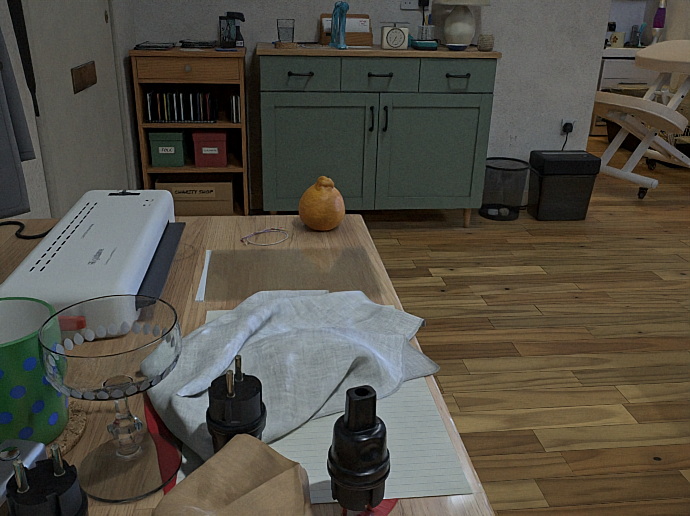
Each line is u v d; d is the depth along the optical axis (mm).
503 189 3532
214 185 3000
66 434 487
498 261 2797
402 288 2511
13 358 430
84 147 2137
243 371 546
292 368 535
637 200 3729
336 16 2838
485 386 1882
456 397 1826
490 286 2548
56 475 343
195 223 963
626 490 1491
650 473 1547
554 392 1861
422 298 2431
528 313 2333
